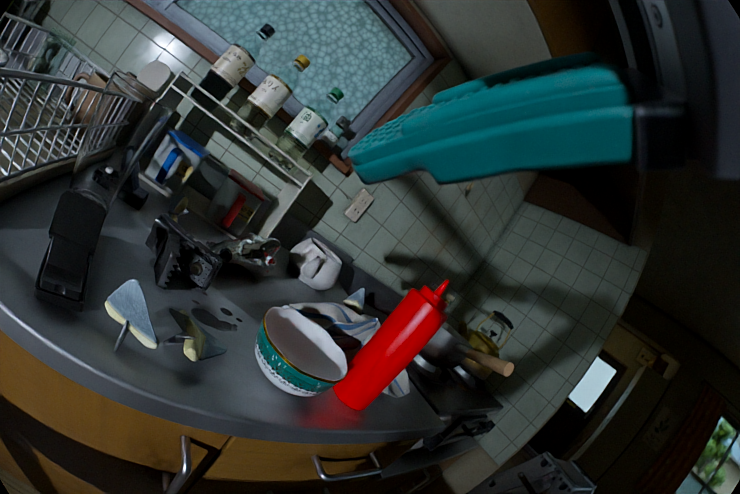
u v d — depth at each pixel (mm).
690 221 765
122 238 202
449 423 503
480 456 725
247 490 230
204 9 384
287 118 546
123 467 125
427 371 593
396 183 785
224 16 421
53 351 67
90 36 209
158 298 193
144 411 114
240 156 553
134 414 120
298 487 279
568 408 2720
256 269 373
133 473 134
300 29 529
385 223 827
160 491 163
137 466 134
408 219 863
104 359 100
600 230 798
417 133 52
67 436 82
